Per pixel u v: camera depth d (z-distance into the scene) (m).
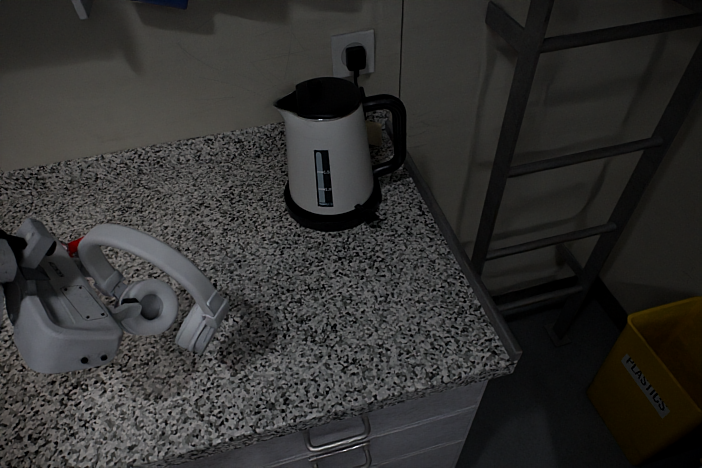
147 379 0.672
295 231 0.860
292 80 0.940
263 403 0.641
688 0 0.953
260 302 0.756
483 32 0.972
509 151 0.964
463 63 1.012
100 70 0.834
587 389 1.573
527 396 1.577
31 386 0.672
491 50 1.007
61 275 0.510
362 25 0.897
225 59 0.877
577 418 1.521
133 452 0.604
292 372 0.671
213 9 0.810
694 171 1.290
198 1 0.796
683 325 1.387
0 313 0.436
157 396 0.654
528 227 1.499
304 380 0.662
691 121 1.267
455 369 0.663
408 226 0.857
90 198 0.946
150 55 0.838
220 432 0.617
